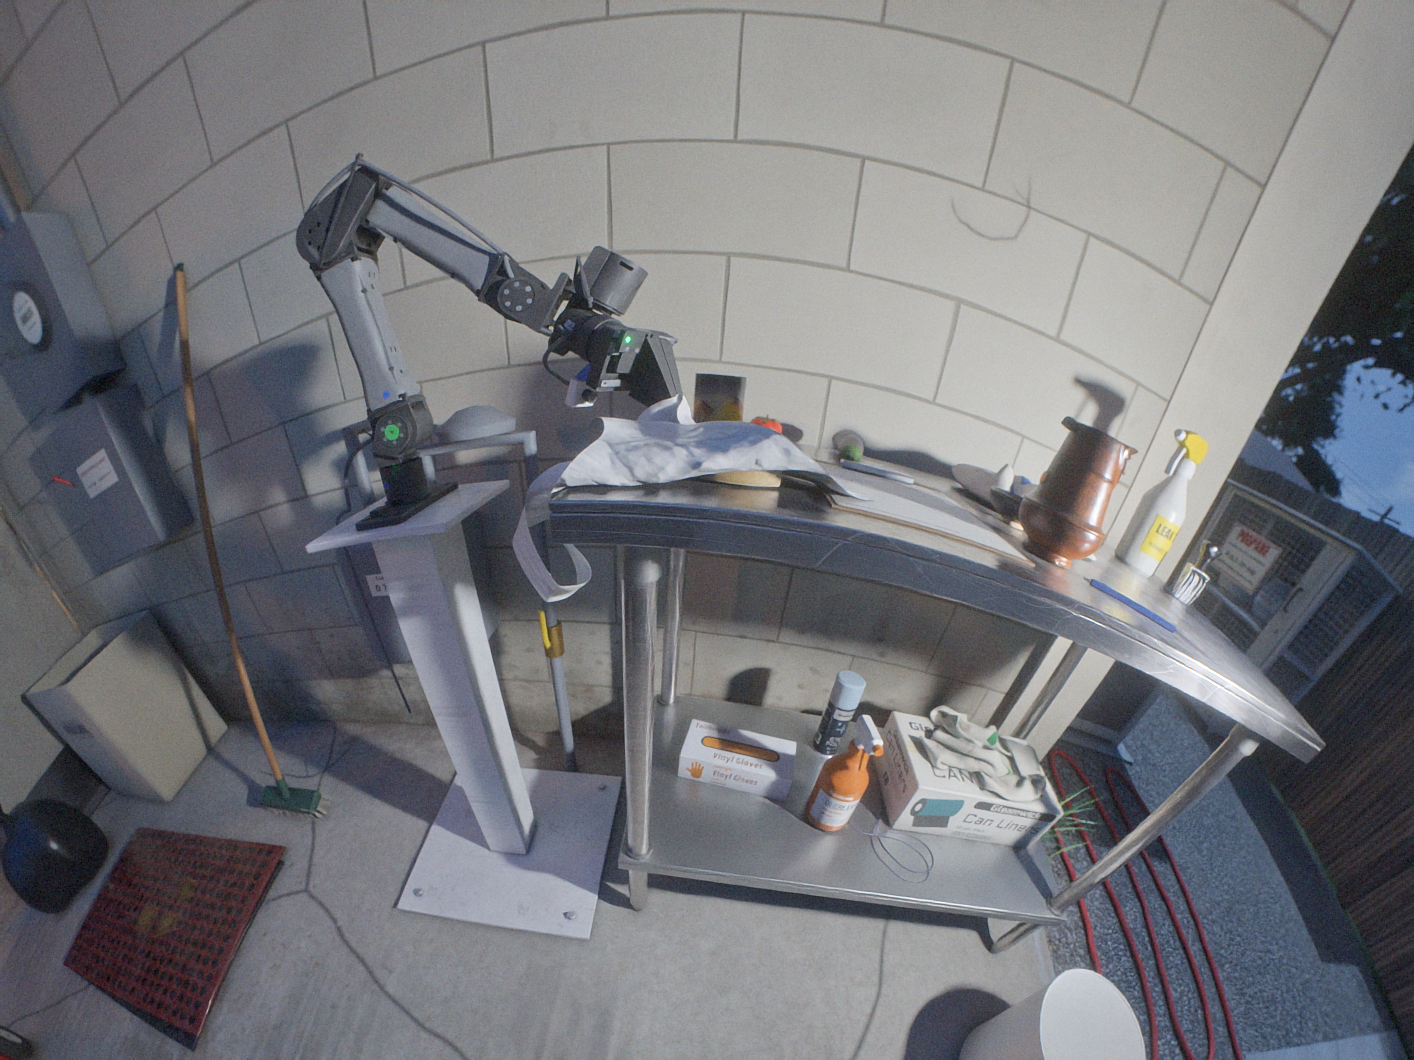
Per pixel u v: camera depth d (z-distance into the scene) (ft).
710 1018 3.127
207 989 2.949
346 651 4.054
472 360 1.912
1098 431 0.751
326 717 4.919
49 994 2.716
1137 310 0.781
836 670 3.566
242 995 3.038
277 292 1.280
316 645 4.001
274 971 3.183
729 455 1.037
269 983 3.121
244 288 1.183
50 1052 2.390
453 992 3.189
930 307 1.289
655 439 1.103
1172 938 3.335
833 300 1.416
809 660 3.545
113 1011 2.771
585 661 3.928
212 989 2.955
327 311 1.483
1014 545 1.225
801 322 1.568
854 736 3.595
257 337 1.508
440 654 2.224
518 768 3.365
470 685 2.391
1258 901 3.547
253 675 4.399
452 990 3.197
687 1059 2.966
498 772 2.991
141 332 1.154
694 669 3.834
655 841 2.962
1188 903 3.542
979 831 2.914
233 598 3.478
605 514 1.117
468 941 3.422
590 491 1.147
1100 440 0.764
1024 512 1.126
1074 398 1.372
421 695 4.488
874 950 3.405
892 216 0.925
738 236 1.205
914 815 2.896
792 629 3.344
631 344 1.004
